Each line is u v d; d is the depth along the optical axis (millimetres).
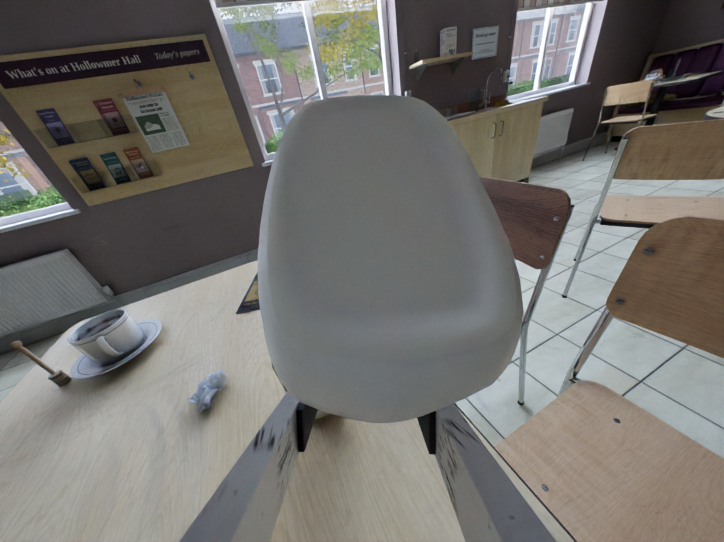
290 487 259
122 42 1619
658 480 413
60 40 1519
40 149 1675
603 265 1542
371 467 260
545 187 594
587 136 3837
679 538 360
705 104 3040
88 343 437
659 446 448
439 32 2356
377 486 246
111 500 281
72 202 1848
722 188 2057
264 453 55
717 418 813
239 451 299
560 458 460
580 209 2227
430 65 2420
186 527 247
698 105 3086
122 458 320
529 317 702
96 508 277
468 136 2378
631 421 487
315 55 2167
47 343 2041
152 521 257
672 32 3404
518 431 508
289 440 66
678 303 408
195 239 2281
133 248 2121
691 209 1077
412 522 219
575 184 2746
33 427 391
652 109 3199
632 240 1699
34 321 1990
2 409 439
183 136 1887
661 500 394
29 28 1458
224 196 2226
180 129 1864
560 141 3524
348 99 57
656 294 426
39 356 1900
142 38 1645
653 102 3385
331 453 278
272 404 344
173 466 300
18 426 399
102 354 455
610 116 3852
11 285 1848
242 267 761
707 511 376
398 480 246
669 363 984
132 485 290
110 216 1970
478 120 2346
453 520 216
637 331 1126
